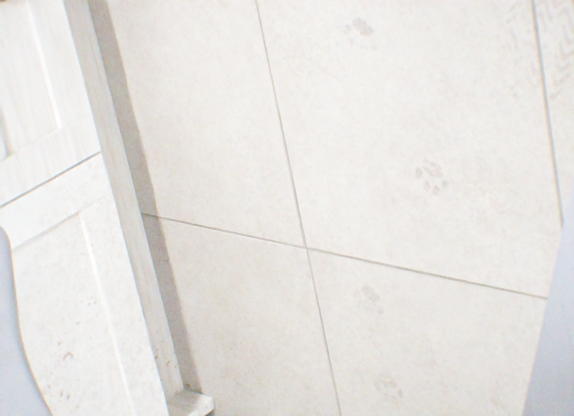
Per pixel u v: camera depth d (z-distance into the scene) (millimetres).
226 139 2134
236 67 2061
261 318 2248
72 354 2170
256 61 2032
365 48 1900
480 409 2036
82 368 2187
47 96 2077
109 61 2226
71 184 2117
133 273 2333
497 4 1745
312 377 2230
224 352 2339
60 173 2109
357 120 1960
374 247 2037
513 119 1799
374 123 1943
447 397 2067
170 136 2208
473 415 2049
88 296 2177
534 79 1756
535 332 1916
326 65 1954
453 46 1811
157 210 2299
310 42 1955
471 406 2044
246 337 2289
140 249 2337
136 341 2244
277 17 1974
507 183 1845
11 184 2044
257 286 2224
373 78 1912
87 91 2221
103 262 2178
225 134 2131
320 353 2196
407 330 2062
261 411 2341
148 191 2294
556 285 153
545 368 154
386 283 2050
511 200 1852
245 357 2311
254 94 2060
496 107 1808
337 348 2169
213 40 2068
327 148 2015
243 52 2040
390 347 2098
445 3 1792
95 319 2192
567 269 148
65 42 2076
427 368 2068
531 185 1823
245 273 2229
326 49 1943
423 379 2082
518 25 1739
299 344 2218
